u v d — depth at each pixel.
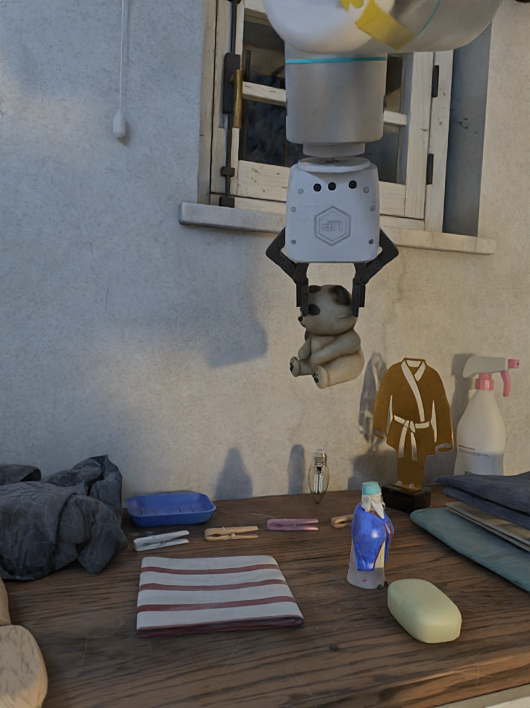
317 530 0.803
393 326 1.025
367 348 1.009
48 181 0.801
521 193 1.106
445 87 1.147
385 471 1.042
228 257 0.904
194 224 0.876
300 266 0.631
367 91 0.520
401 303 1.027
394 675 0.479
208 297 0.897
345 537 0.782
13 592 0.590
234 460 0.934
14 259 0.794
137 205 0.847
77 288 0.827
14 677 0.389
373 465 1.032
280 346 0.949
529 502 0.668
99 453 0.856
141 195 0.848
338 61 0.502
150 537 0.718
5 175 0.781
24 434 0.816
